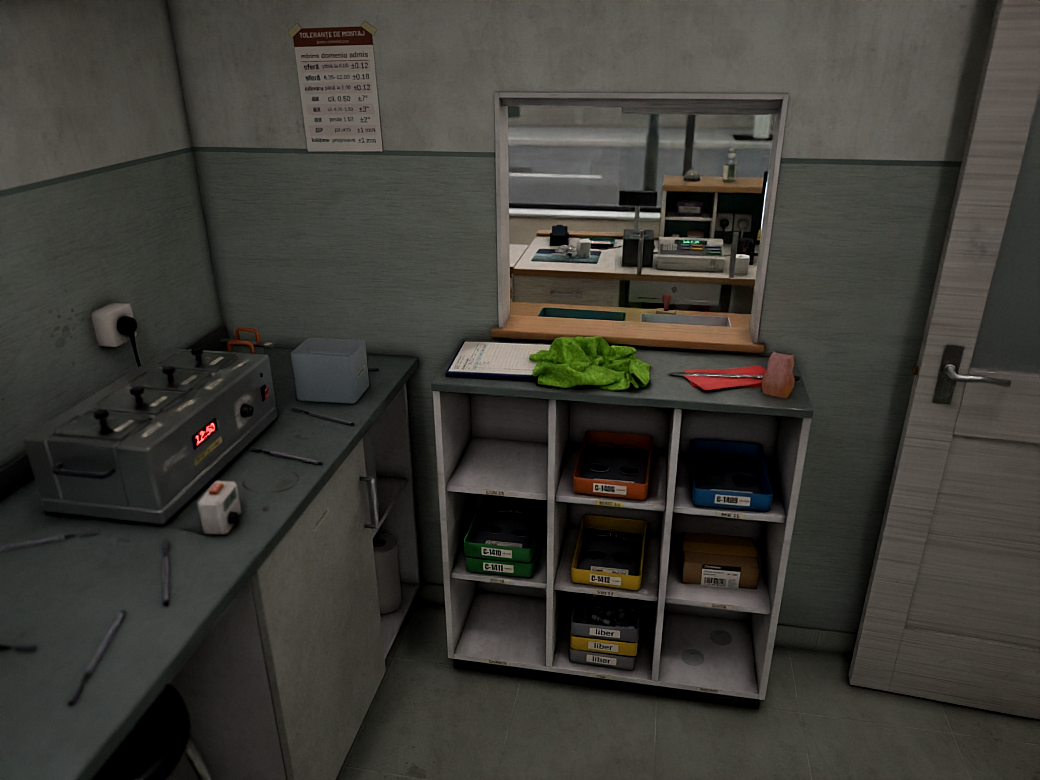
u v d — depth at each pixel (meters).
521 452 2.230
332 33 1.951
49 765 1.001
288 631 1.602
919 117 1.788
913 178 1.843
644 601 2.453
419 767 2.053
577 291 3.649
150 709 1.399
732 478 2.075
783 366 1.799
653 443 2.222
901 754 2.081
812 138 1.848
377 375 2.148
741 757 2.075
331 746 1.878
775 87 1.818
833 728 2.160
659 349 2.132
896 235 1.901
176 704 1.413
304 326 2.307
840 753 2.085
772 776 2.021
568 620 2.421
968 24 1.698
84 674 1.144
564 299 3.677
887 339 2.007
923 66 1.746
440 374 1.968
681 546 2.236
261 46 1.997
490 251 2.107
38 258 1.643
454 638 2.287
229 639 1.542
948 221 1.867
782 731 2.152
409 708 2.233
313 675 1.743
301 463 1.707
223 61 2.031
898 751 2.089
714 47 1.807
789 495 1.897
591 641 2.205
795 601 2.382
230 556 1.402
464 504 2.292
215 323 2.315
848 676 2.334
